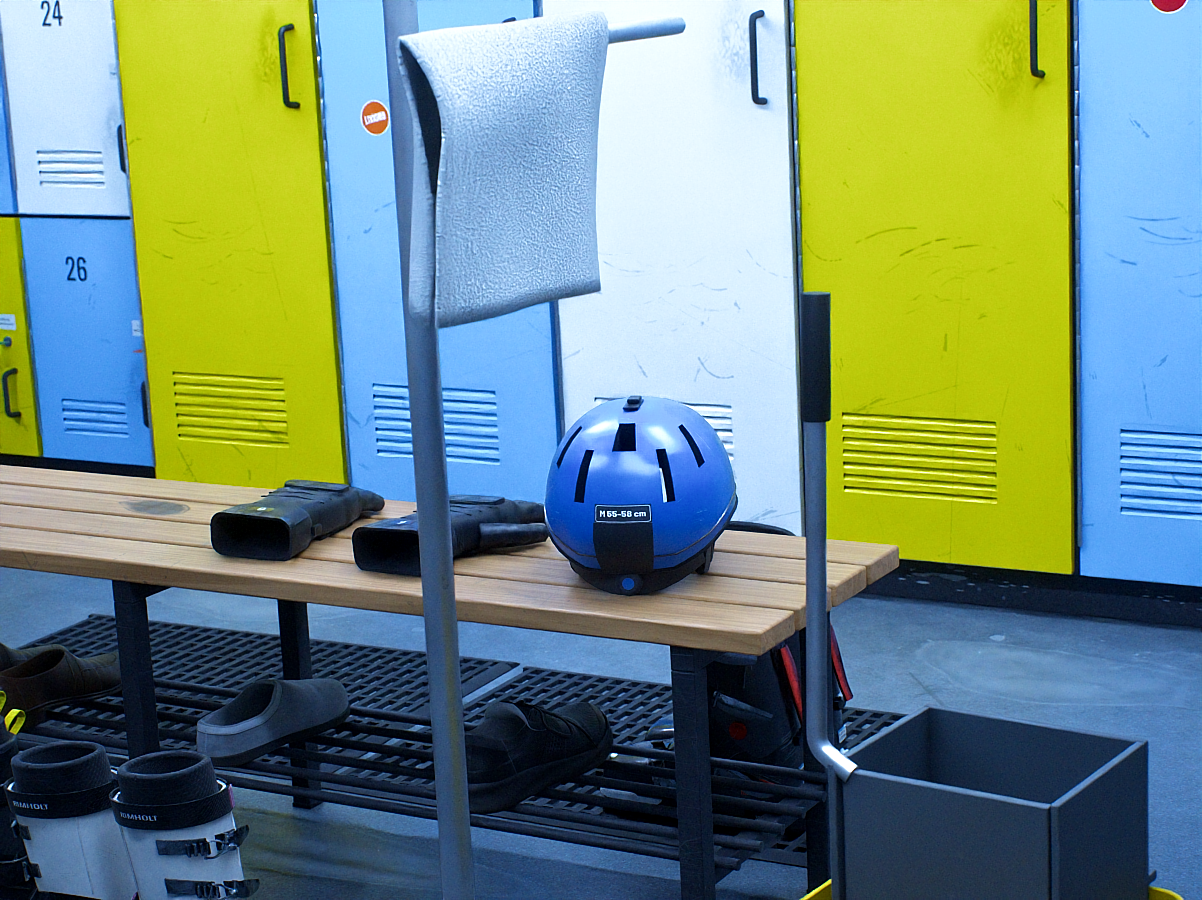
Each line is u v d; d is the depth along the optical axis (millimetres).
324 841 3275
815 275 4184
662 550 2718
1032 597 4164
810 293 2044
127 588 3034
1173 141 3823
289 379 4807
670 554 2723
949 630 4082
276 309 4787
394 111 2249
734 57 4173
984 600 4210
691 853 2693
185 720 3314
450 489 4667
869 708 3705
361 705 3823
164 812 2574
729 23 4165
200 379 4922
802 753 3199
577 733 3015
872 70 4052
